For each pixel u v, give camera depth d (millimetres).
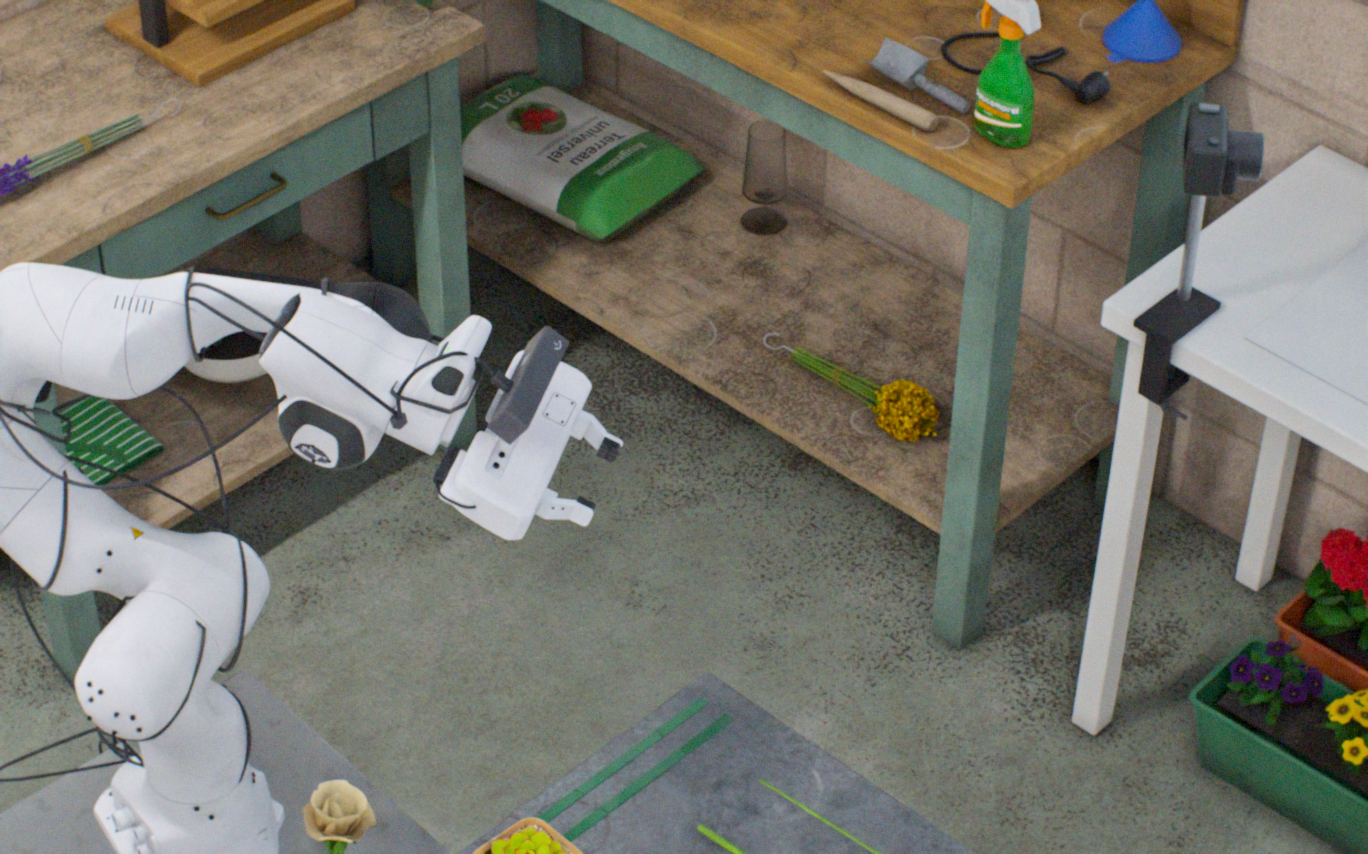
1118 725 3922
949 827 3764
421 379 2253
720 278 4410
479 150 4559
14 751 3849
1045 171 3483
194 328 2404
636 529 4255
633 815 2594
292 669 3997
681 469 4370
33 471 2505
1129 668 4016
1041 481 4018
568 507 2260
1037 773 3846
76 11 3933
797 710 3945
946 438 4095
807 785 2627
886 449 4073
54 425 3654
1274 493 4018
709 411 4487
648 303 4354
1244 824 3766
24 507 2497
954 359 4248
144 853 2734
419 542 4224
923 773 3846
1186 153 3241
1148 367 3391
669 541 4233
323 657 4019
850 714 3939
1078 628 4085
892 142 3568
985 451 3795
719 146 4723
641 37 3915
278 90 3757
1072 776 3842
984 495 3859
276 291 2405
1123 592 3727
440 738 3891
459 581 4155
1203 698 3799
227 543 2607
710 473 4363
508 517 2221
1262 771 3746
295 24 3854
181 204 3652
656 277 4410
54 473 2289
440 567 4179
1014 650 4046
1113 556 3685
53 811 2824
